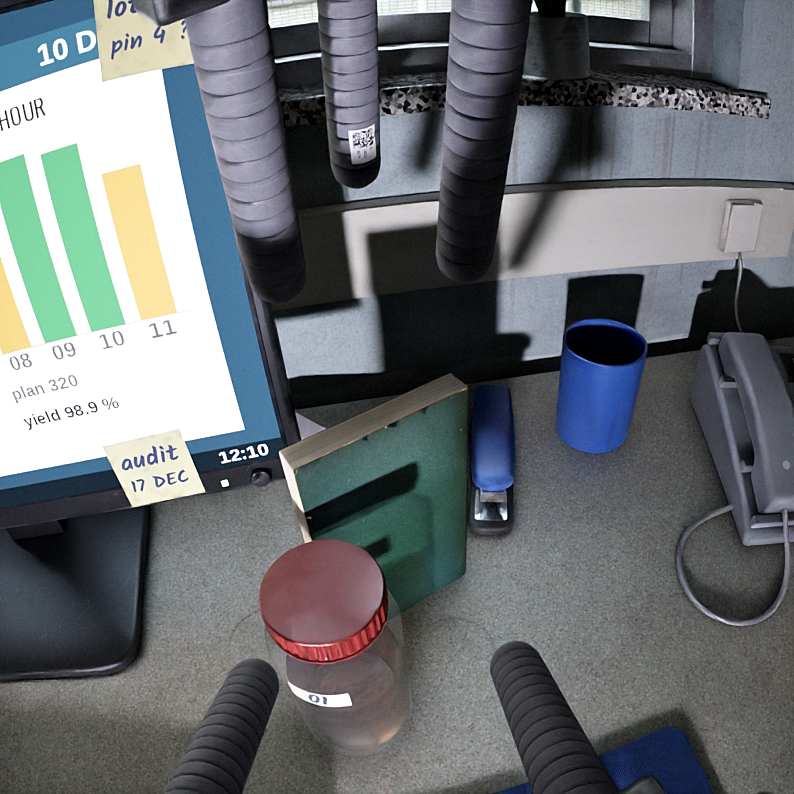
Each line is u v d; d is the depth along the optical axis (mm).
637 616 402
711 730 321
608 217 549
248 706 148
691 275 630
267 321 325
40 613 414
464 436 357
